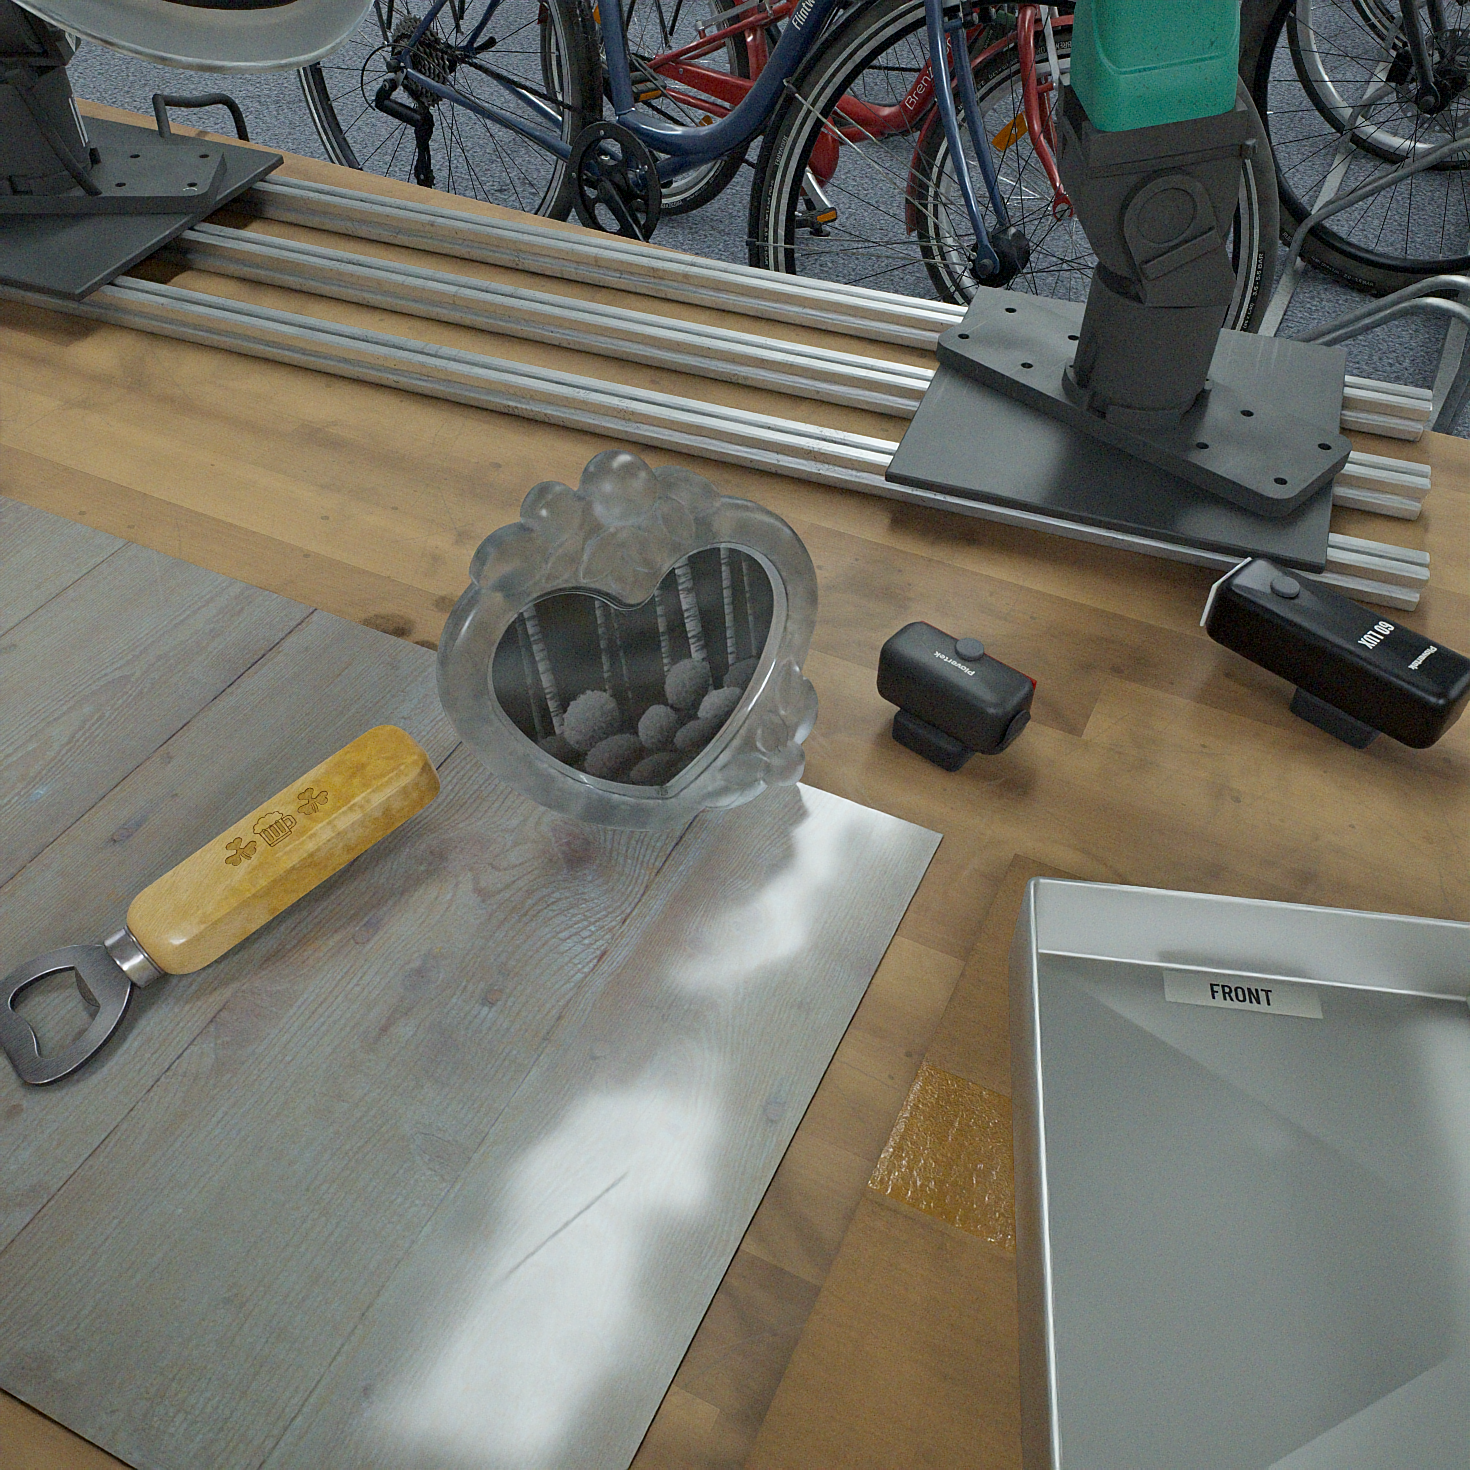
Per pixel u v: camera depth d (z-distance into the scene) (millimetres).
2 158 793
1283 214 2538
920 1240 404
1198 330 631
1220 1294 391
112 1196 412
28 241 786
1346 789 543
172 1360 380
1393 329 2448
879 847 515
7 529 639
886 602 619
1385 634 545
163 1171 418
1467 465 706
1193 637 607
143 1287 393
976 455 657
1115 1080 438
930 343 774
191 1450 364
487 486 676
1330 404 696
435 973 470
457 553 638
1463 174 2917
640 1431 369
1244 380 711
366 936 481
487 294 771
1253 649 569
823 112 1867
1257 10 2368
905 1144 426
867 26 1787
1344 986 466
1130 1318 385
